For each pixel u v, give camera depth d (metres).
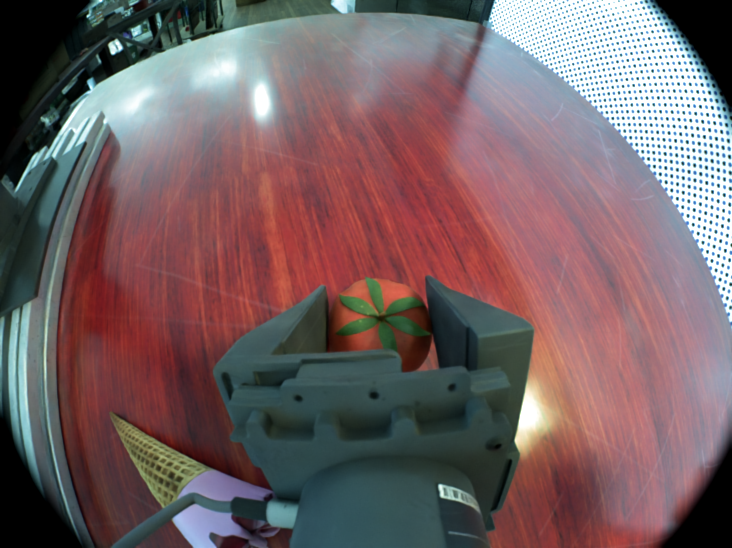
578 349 0.188
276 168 0.239
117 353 0.156
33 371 0.107
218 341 0.171
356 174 0.242
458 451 0.070
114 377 0.148
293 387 0.072
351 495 0.059
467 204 0.238
